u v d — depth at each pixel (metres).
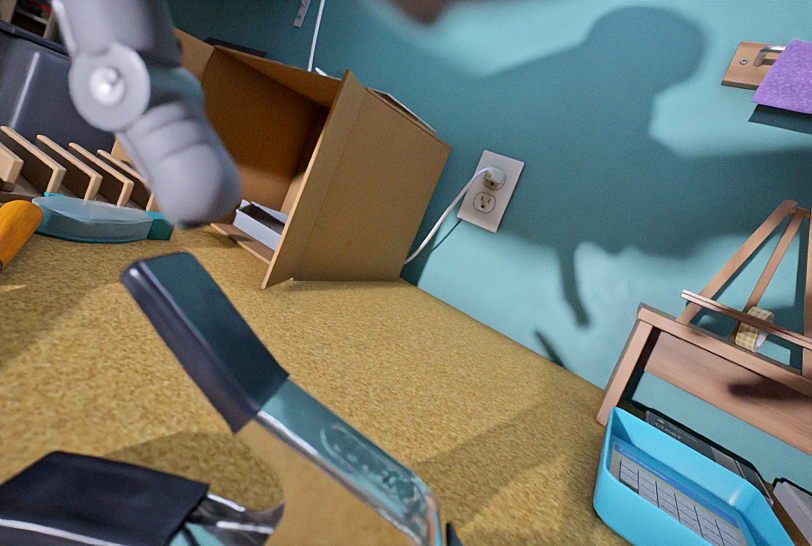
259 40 0.973
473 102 0.684
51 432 0.170
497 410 0.350
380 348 0.379
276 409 0.128
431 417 0.296
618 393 0.408
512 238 0.622
